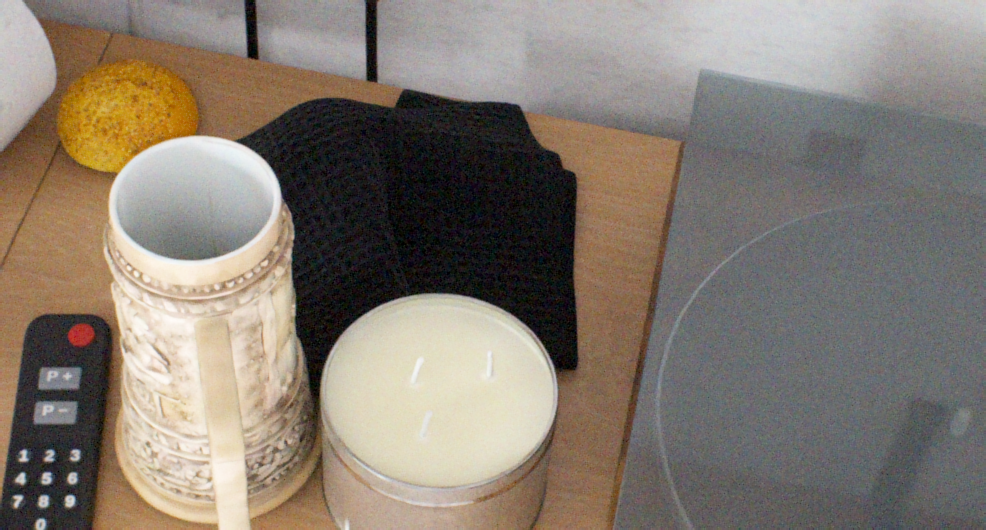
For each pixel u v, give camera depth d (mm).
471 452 808
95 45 1044
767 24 997
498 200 963
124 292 751
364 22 1058
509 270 947
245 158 759
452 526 809
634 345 937
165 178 772
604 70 1049
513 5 1024
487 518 813
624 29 1021
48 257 947
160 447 820
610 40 1030
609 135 1026
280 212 742
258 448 823
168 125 974
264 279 742
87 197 974
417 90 1094
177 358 765
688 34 1014
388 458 804
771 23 995
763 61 1019
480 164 960
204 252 821
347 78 1040
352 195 926
